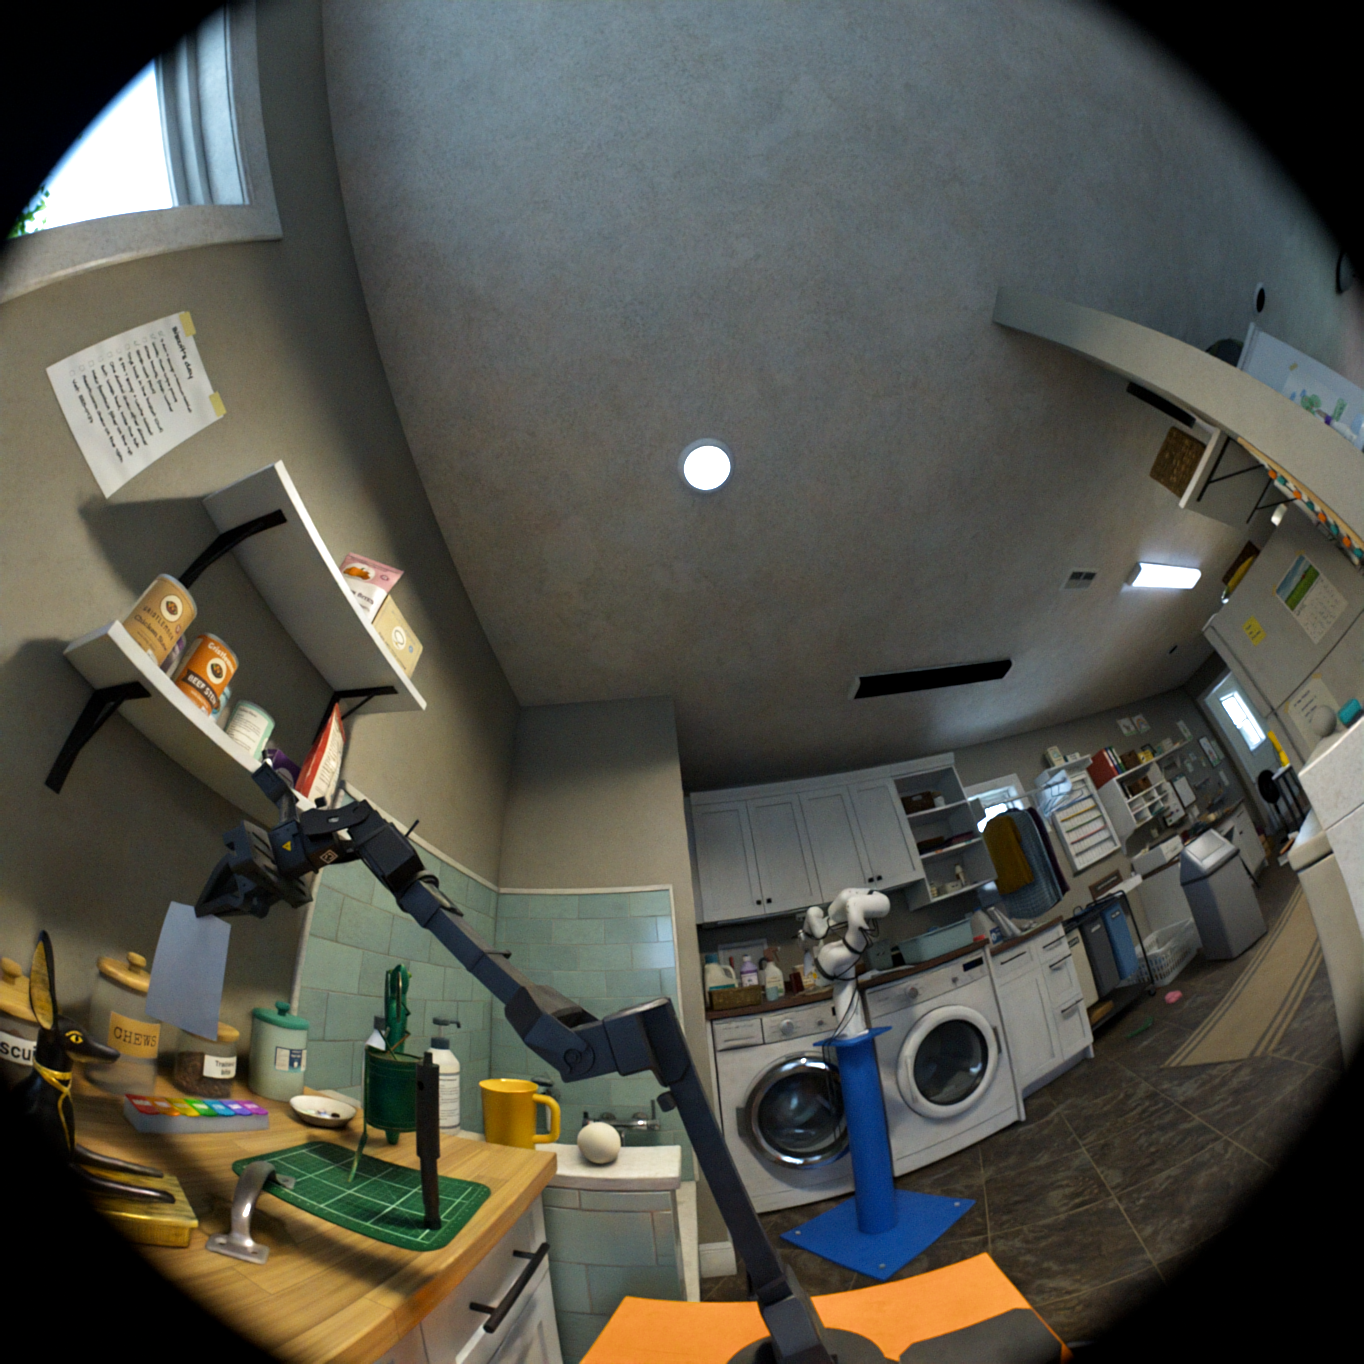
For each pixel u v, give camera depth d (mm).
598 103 445
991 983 1347
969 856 2328
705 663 1948
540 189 604
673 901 1436
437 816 1144
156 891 256
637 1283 191
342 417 738
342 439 752
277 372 500
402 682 759
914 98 367
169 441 301
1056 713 2874
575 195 630
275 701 579
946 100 344
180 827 329
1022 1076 1048
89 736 184
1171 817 2152
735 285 838
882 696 2297
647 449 1189
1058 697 2650
